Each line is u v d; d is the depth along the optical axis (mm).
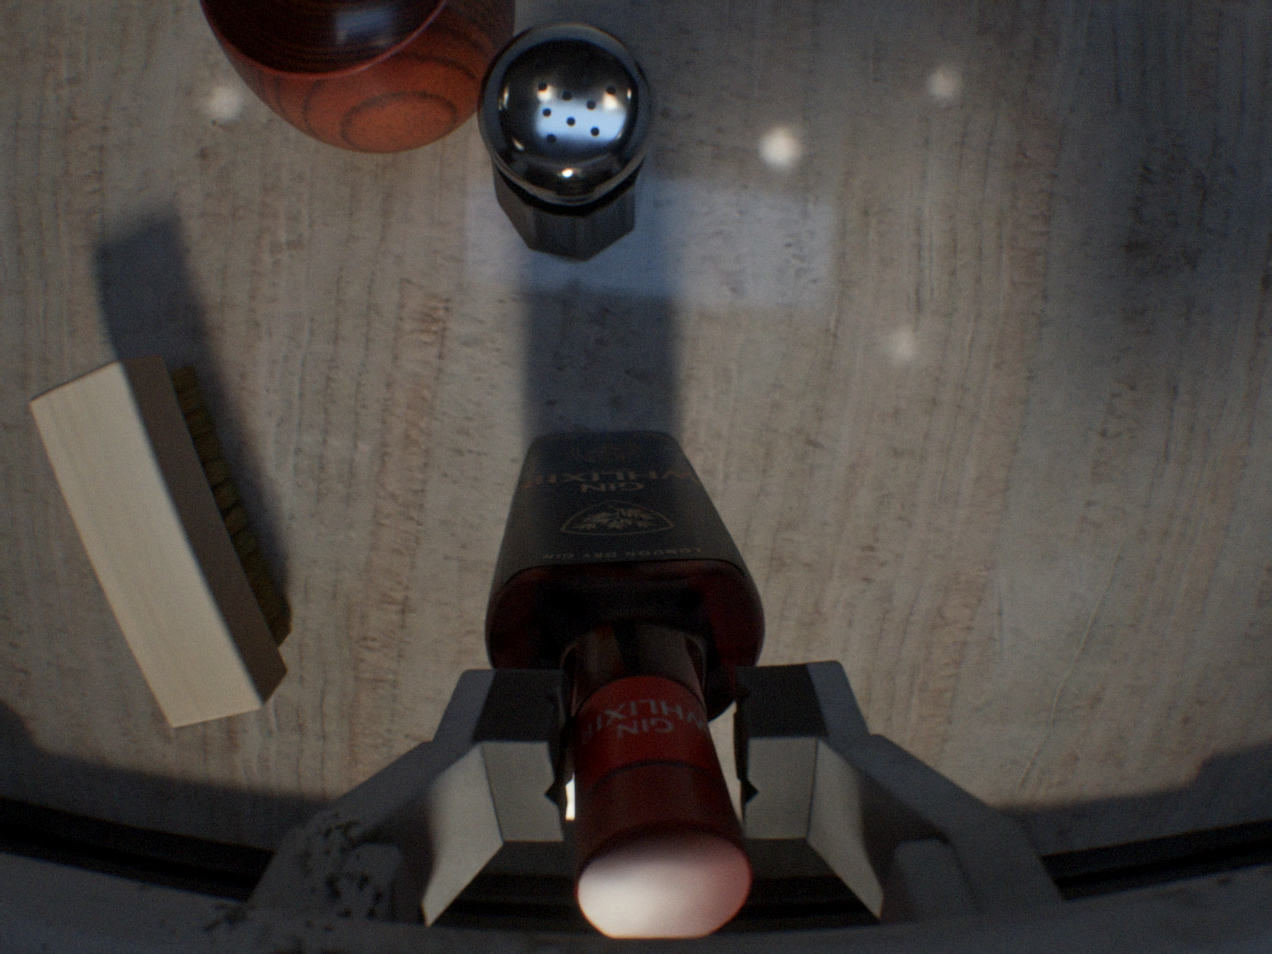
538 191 131
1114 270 233
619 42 121
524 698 84
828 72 208
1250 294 240
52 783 255
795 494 246
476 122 204
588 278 220
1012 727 283
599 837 67
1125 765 299
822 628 261
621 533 131
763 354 232
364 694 253
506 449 233
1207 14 208
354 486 232
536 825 82
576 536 130
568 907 269
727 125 211
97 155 193
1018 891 51
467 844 76
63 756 251
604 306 223
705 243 220
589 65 119
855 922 267
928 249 226
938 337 235
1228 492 263
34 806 255
